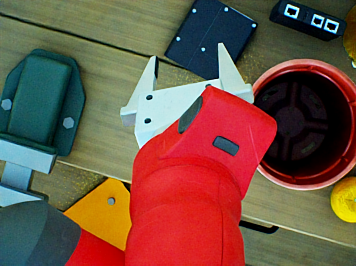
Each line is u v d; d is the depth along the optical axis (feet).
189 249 1.824
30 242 1.900
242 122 2.067
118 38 3.938
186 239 1.845
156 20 3.935
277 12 3.607
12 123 3.749
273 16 3.771
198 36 3.863
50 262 1.908
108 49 3.940
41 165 3.613
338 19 3.584
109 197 6.802
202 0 3.858
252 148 2.099
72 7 3.934
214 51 3.864
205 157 2.084
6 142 3.611
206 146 2.078
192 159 2.071
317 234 3.965
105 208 6.805
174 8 3.933
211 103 2.041
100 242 2.063
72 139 3.909
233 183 2.097
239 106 2.061
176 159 2.073
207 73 3.868
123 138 3.953
